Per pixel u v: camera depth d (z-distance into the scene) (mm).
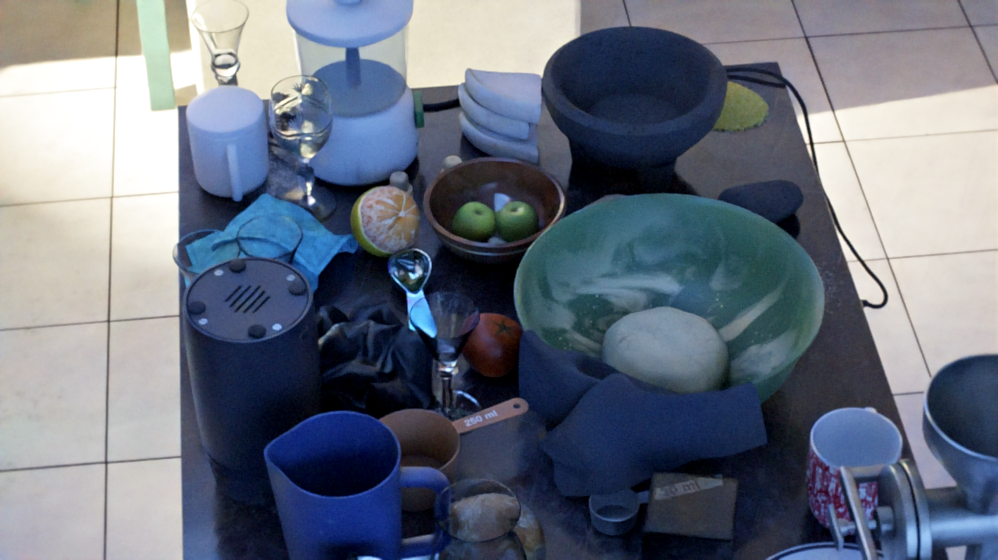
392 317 2321
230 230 2402
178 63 4177
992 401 1931
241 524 2150
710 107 2437
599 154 2449
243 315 2038
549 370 2160
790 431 2238
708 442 2145
